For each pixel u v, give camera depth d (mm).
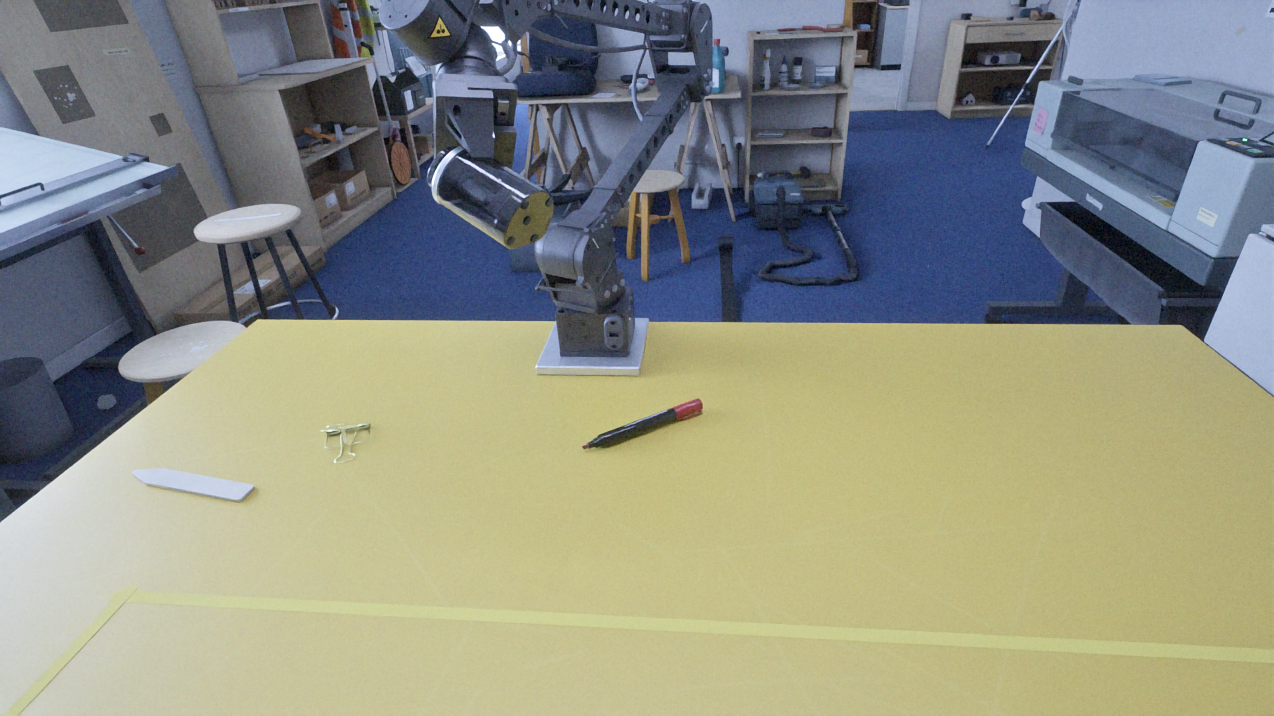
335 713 501
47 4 2572
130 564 640
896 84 7543
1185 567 582
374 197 4305
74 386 2580
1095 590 566
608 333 881
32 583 625
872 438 755
